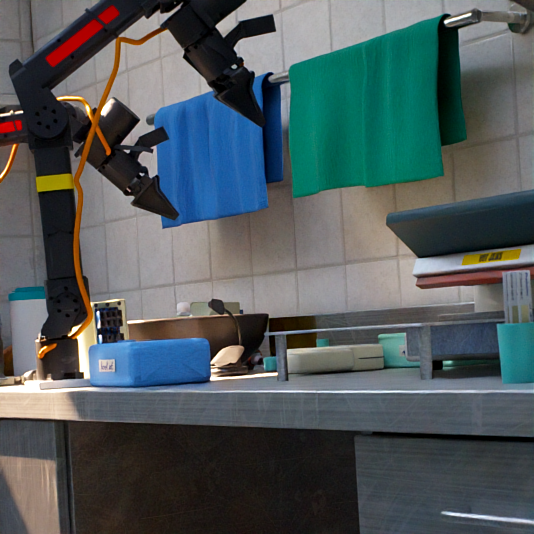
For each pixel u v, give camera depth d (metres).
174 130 2.940
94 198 3.494
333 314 2.675
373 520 1.568
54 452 2.228
